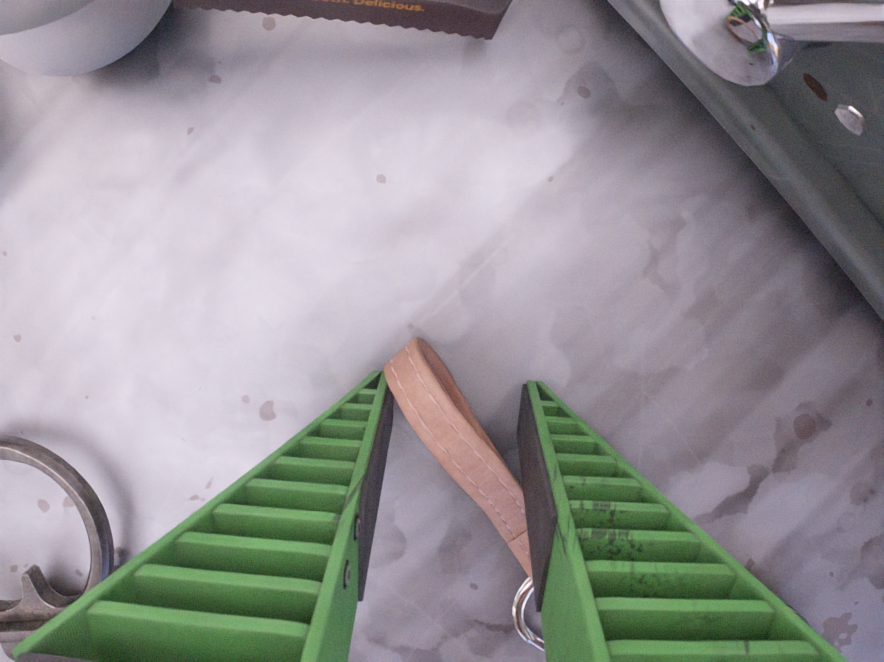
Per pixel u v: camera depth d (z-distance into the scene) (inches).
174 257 6.62
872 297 6.32
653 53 6.51
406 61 6.45
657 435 7.03
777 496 7.18
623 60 6.51
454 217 6.66
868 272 6.12
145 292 6.66
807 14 3.36
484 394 6.91
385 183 6.60
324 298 6.73
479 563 7.16
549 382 6.92
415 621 7.22
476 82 6.50
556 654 4.05
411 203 6.63
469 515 7.08
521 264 6.75
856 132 5.10
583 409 6.97
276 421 6.88
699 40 4.25
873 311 6.94
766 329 6.92
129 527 6.98
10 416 6.78
